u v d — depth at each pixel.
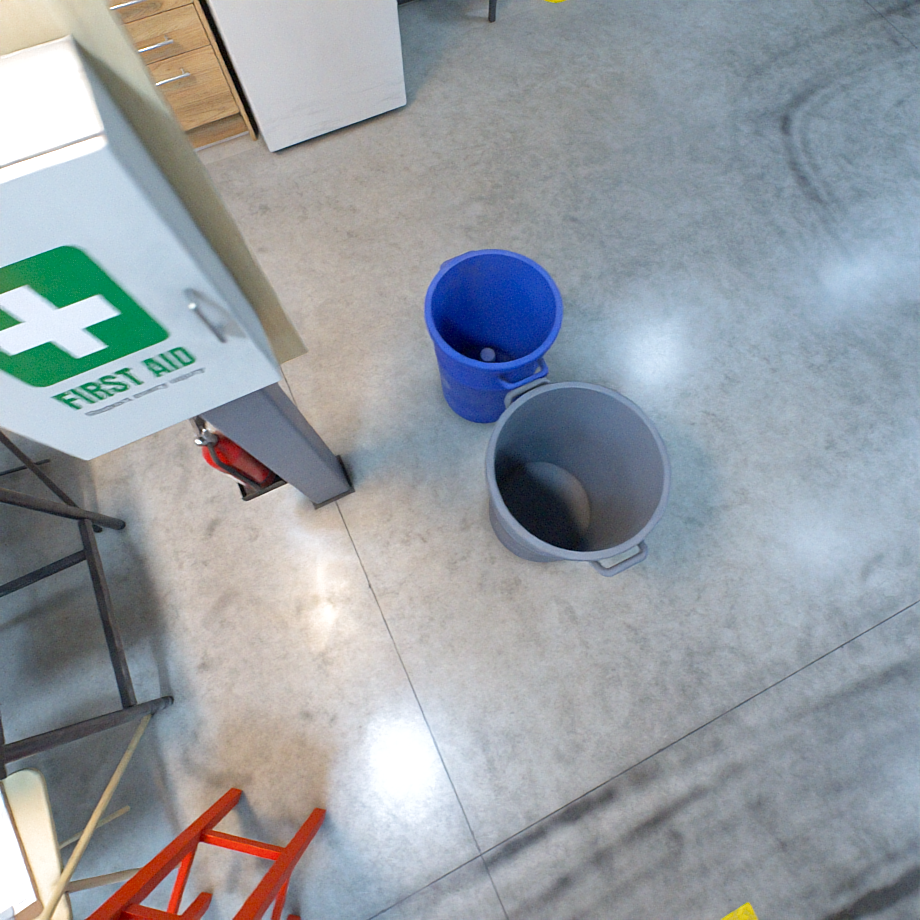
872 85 2.516
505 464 1.752
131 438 0.708
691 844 1.539
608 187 2.322
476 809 1.569
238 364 0.668
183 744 1.627
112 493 1.884
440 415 1.977
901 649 1.708
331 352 2.064
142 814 1.568
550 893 1.503
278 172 2.356
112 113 0.429
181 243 0.471
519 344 1.902
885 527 1.836
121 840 1.547
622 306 2.126
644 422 1.305
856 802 1.572
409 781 1.593
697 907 1.491
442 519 1.850
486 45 2.612
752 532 1.832
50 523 1.850
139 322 0.529
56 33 0.400
